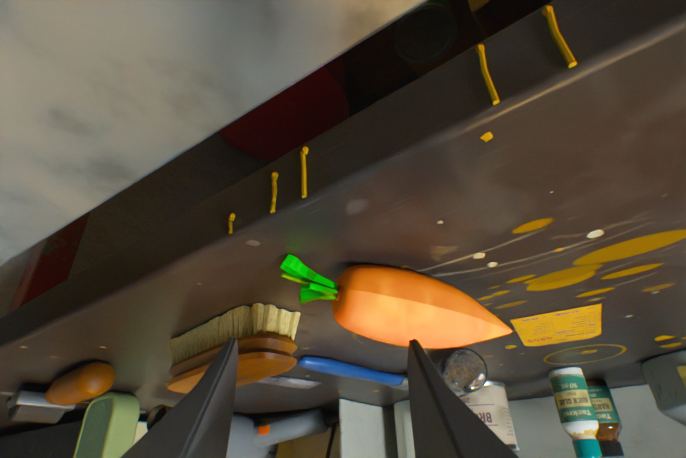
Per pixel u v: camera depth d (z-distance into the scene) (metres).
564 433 0.595
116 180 0.140
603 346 0.394
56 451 0.596
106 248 0.674
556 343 0.380
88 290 0.283
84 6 0.090
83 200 0.149
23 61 0.101
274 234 0.201
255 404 0.618
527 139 0.149
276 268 0.232
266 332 0.269
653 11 0.118
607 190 0.178
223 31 0.095
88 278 0.291
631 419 0.557
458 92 0.151
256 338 0.261
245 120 0.765
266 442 0.649
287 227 0.196
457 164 0.160
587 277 0.255
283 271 0.236
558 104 0.136
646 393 0.559
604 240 0.215
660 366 0.424
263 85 0.109
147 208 0.761
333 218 0.190
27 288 0.506
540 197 0.181
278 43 0.098
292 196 0.186
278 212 0.188
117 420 0.470
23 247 0.177
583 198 0.182
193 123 0.119
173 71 0.104
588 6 0.132
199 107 0.114
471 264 0.235
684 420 0.413
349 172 0.169
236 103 0.114
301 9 0.092
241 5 0.090
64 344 0.341
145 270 0.244
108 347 0.351
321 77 0.713
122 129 0.121
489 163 0.160
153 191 0.783
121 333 0.321
